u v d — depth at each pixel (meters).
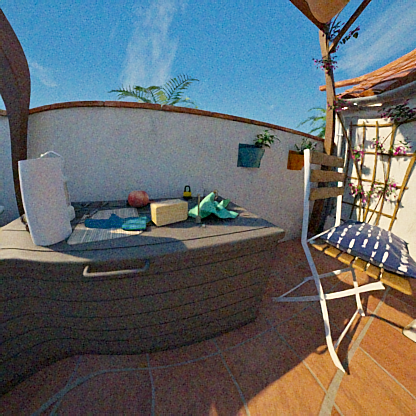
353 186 1.175
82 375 0.305
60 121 0.599
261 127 0.986
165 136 0.799
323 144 1.265
